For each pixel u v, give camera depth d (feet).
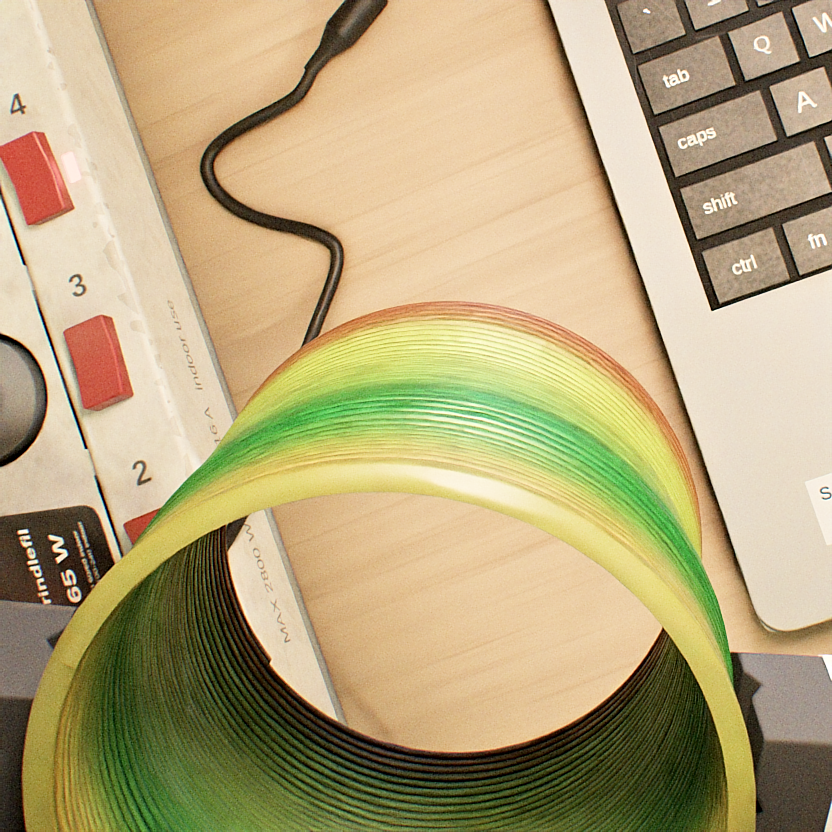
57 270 1.374
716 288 1.347
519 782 0.631
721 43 1.364
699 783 0.493
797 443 1.328
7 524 1.188
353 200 1.480
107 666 0.475
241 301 1.493
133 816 0.492
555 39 1.456
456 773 0.643
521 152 1.453
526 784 0.629
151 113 1.527
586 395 0.575
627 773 0.583
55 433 1.362
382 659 1.438
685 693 0.551
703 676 0.424
